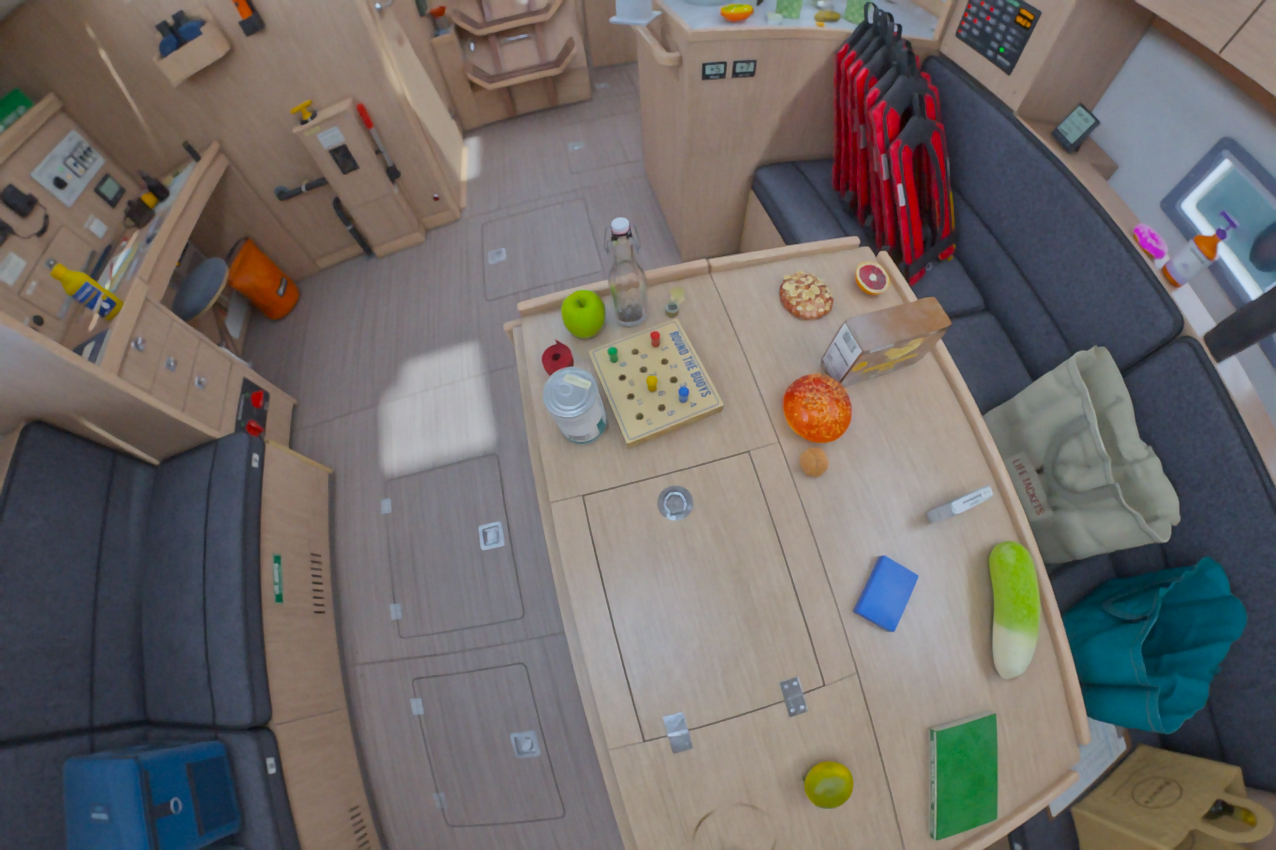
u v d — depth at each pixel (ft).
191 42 2.294
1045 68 2.302
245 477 3.139
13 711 1.156
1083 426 2.013
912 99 2.792
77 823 1.080
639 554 1.979
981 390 3.175
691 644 1.811
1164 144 2.148
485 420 4.852
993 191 3.171
